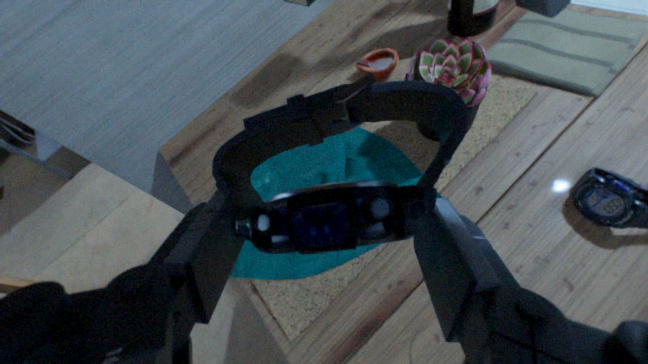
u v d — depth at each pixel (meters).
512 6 0.479
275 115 0.082
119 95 0.521
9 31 0.397
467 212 0.339
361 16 0.608
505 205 0.329
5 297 0.054
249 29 0.599
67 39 0.438
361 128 0.449
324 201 0.063
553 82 0.379
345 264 0.352
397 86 0.075
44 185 2.413
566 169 0.326
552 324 0.051
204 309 0.072
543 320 0.050
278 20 0.627
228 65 0.614
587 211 0.290
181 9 0.506
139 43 0.496
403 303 0.314
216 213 0.081
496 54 0.429
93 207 2.031
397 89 0.075
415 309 0.307
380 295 0.326
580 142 0.336
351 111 0.090
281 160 0.471
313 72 0.568
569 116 0.355
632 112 0.333
